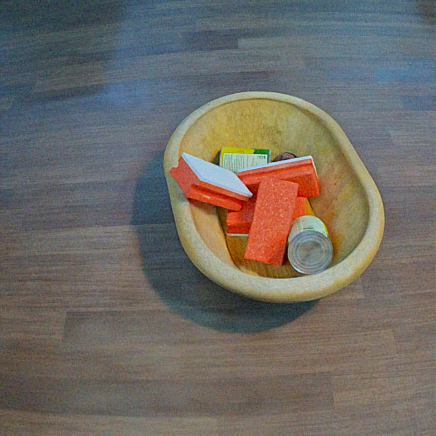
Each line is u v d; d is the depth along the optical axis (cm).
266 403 67.5
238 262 82.4
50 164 105.3
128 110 115.4
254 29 137.4
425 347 70.2
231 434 64.8
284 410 66.5
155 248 87.7
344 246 74.8
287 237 77.1
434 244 82.8
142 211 93.7
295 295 63.9
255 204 78.1
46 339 77.0
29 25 157.1
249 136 95.9
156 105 115.7
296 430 64.3
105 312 79.8
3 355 75.3
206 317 77.8
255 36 134.5
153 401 69.0
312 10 144.4
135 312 79.4
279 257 77.1
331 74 119.2
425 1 148.7
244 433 64.8
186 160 73.8
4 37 153.6
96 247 88.9
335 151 82.7
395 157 98.0
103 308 80.3
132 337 76.4
